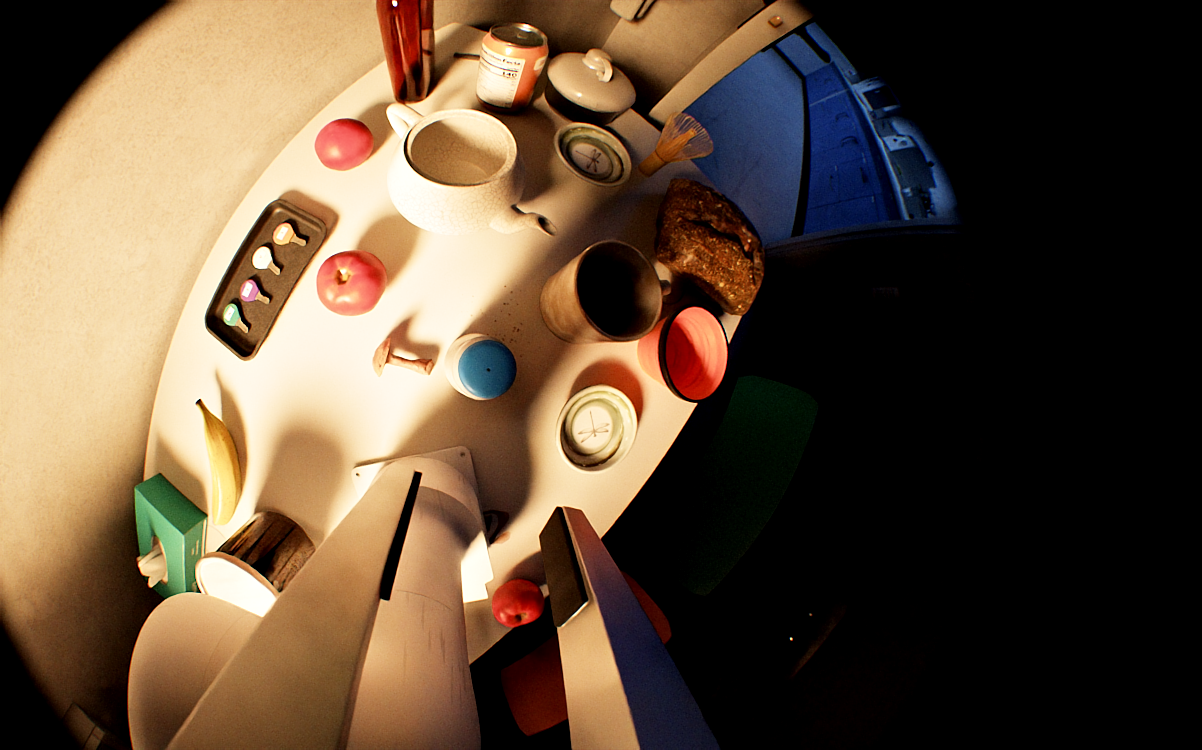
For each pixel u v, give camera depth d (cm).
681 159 21.0
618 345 31.0
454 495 24.9
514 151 18.7
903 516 52.1
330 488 31.0
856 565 76.5
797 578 117.2
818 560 104.8
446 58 20.3
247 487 29.9
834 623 70.1
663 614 39.2
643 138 25.3
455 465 31.3
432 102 22.4
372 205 25.2
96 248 7.9
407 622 12.7
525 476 33.0
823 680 50.7
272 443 29.2
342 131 18.2
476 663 136.0
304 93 17.3
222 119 11.8
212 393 27.1
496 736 107.7
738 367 114.8
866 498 89.1
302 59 12.2
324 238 24.2
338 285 22.0
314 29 8.9
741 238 21.3
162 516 23.3
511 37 12.3
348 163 21.4
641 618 5.1
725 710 76.0
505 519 33.8
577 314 21.3
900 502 56.4
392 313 28.0
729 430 46.8
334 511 31.6
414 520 22.5
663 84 57.1
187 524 25.8
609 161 25.3
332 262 21.4
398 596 14.3
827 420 107.8
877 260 38.1
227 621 7.9
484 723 114.4
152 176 9.5
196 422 27.4
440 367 29.6
